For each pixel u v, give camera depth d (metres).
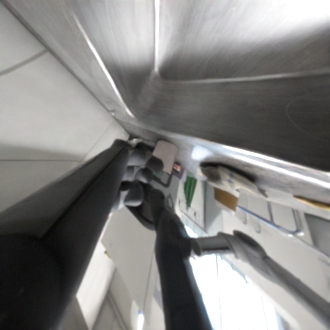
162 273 0.053
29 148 0.197
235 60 0.203
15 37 0.158
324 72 0.195
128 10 0.150
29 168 0.209
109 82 0.159
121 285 1.772
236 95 0.213
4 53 0.154
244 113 0.195
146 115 0.252
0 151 0.177
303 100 0.187
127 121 0.296
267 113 0.188
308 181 0.174
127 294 1.733
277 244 1.368
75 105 0.225
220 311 1.581
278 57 0.190
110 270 1.504
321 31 0.168
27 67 0.167
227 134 0.186
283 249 1.354
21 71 0.165
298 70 0.198
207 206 1.813
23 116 0.177
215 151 0.205
